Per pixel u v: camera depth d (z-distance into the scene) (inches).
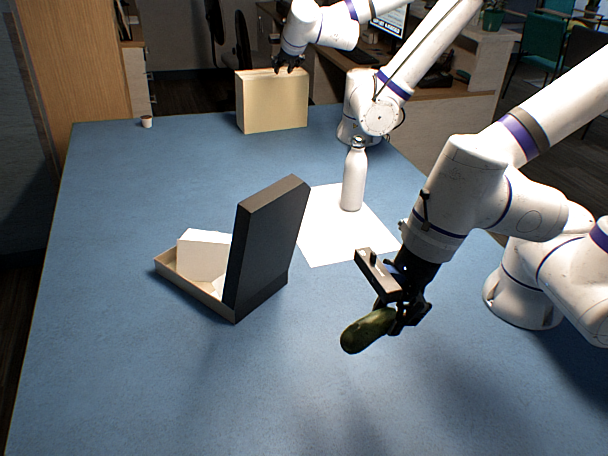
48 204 90.01
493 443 35.25
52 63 81.58
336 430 35.56
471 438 35.50
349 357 41.40
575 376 40.76
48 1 76.57
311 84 145.41
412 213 30.63
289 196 38.61
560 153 153.31
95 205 59.86
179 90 187.60
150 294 46.87
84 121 88.52
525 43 182.18
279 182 38.57
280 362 40.61
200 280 48.57
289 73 73.73
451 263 53.17
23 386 37.52
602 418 37.43
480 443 35.20
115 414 35.85
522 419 37.04
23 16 76.57
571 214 41.71
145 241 54.05
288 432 35.25
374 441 34.96
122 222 57.00
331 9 67.20
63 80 83.58
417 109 104.98
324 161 73.08
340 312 45.95
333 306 46.60
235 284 40.60
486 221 29.46
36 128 81.89
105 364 39.63
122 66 110.34
